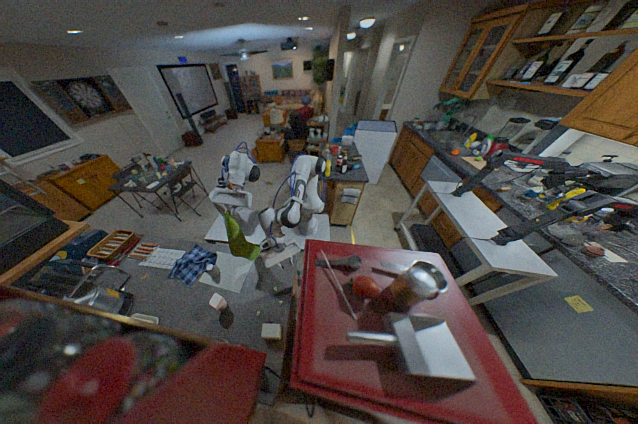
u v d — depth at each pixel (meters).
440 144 2.072
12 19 1.502
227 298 0.886
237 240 0.823
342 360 0.350
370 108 4.043
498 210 1.338
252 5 1.761
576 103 1.310
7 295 0.367
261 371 0.459
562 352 0.952
